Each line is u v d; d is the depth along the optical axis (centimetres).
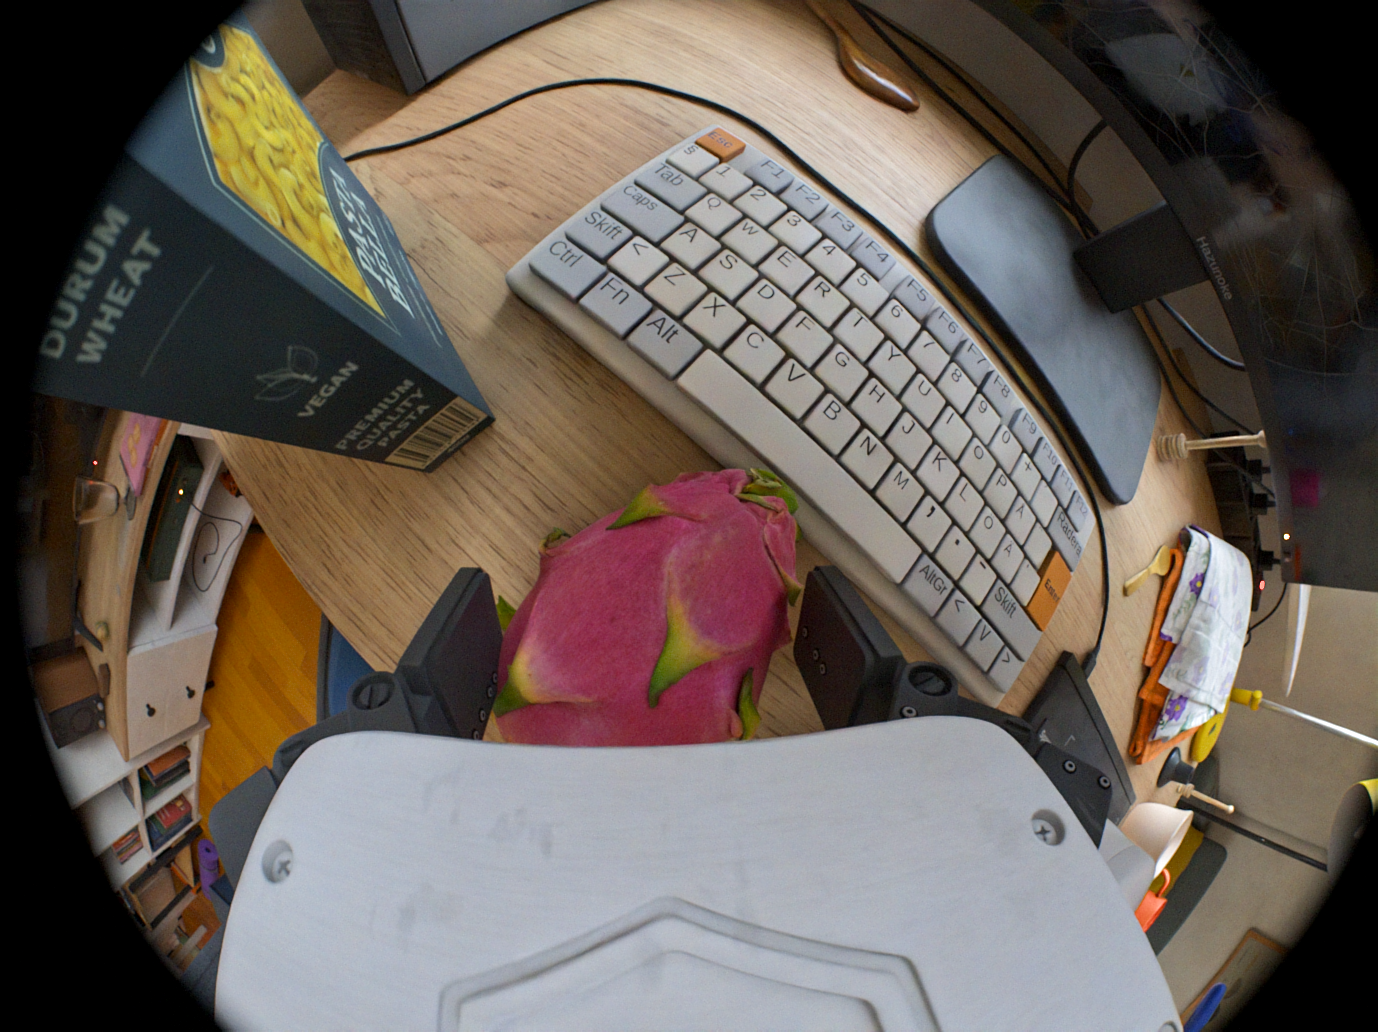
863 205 17.7
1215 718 27.2
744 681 9.5
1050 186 21.0
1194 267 11.9
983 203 17.9
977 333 19.0
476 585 9.2
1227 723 59.5
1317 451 7.3
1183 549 22.0
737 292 14.7
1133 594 22.5
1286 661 21.0
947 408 16.4
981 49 21.2
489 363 14.9
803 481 15.2
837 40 17.5
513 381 15.2
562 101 14.7
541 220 15.0
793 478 15.2
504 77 13.8
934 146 18.7
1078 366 19.3
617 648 8.7
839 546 16.2
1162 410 23.5
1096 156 23.4
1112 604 21.9
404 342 8.3
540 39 13.9
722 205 14.4
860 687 8.2
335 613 13.8
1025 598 17.5
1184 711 20.6
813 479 15.3
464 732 7.4
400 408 9.4
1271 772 41.1
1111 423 20.0
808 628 11.2
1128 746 23.9
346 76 10.7
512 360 15.1
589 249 13.7
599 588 9.3
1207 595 19.6
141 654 27.6
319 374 5.8
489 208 14.5
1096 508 20.8
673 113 15.8
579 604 9.1
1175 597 21.8
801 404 15.2
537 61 14.1
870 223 17.8
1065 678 19.8
